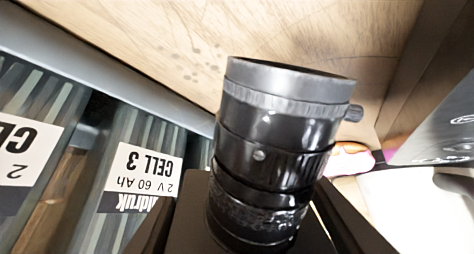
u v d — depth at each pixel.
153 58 0.137
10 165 0.102
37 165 0.109
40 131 0.113
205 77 0.155
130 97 0.137
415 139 0.142
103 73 0.126
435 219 0.253
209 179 0.053
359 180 0.346
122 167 0.141
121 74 0.136
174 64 0.142
